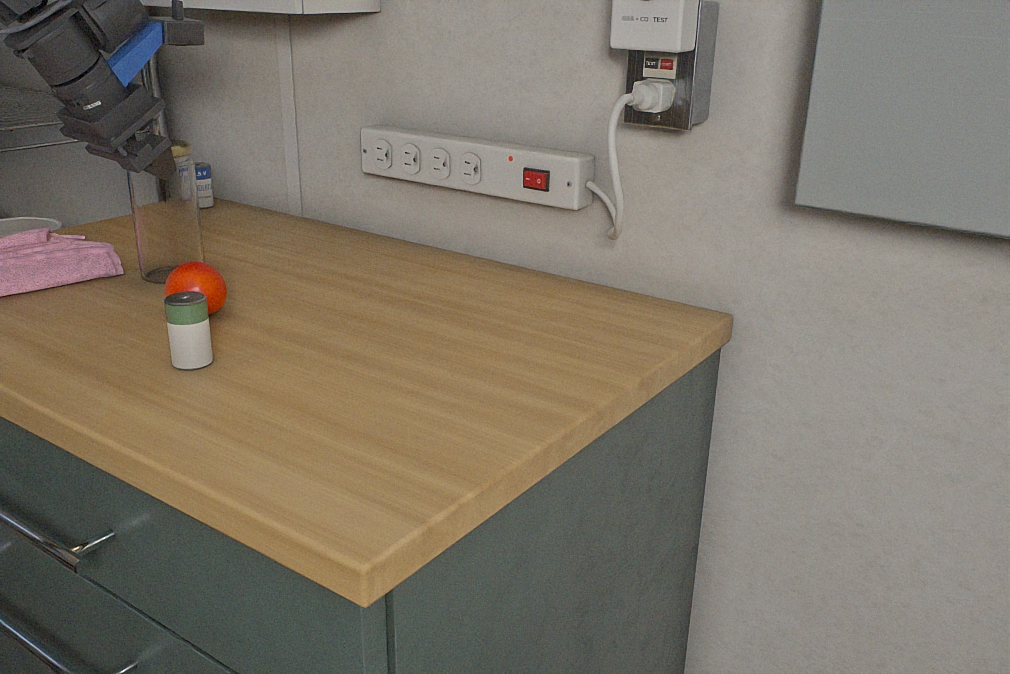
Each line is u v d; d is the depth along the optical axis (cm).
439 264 106.2
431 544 56.9
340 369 77.7
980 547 84.8
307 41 115.6
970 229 67.5
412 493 59.4
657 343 84.5
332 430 67.3
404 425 68.3
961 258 78.4
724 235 90.5
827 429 90.2
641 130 92.4
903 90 67.3
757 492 96.9
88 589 77.2
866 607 93.4
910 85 66.9
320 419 68.9
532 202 98.7
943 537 86.6
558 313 91.5
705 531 102.3
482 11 99.2
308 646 59.6
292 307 91.7
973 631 87.6
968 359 80.5
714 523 101.3
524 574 70.2
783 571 97.9
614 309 92.9
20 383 73.9
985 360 79.7
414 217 113.9
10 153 167.2
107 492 69.9
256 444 65.1
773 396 92.5
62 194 160.9
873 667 95.0
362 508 57.6
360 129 110.1
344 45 112.2
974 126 65.3
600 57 92.6
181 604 68.2
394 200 115.0
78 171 155.7
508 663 71.5
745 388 94.1
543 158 95.9
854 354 86.4
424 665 61.4
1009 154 64.5
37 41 82.0
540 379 76.5
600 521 79.5
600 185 97.0
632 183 94.7
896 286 82.3
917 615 90.5
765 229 87.9
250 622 63.1
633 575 88.9
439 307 92.5
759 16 82.3
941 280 79.9
